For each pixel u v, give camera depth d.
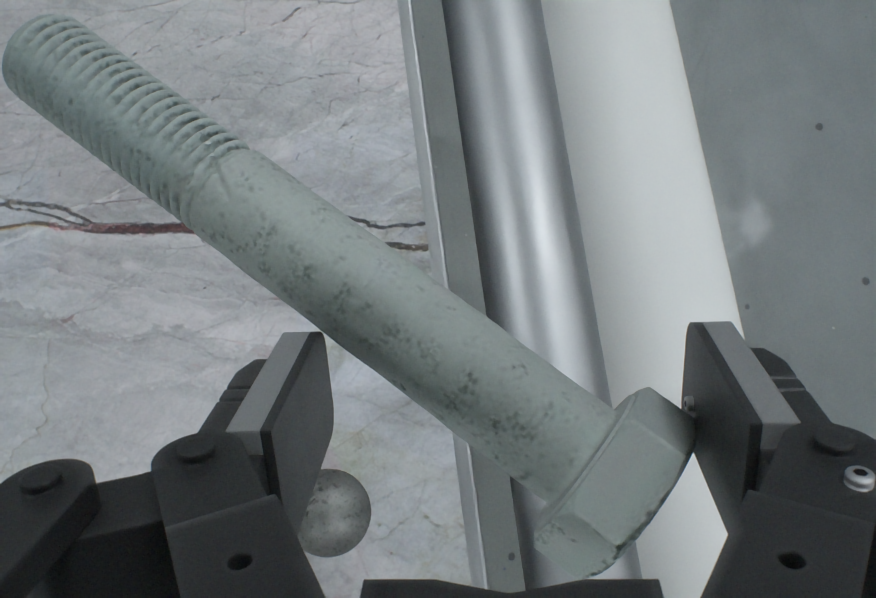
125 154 0.147
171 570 0.103
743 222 1.328
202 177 0.143
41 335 0.349
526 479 0.134
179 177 0.144
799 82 1.381
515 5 0.376
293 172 0.361
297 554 0.078
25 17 0.387
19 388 0.344
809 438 0.100
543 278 0.343
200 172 0.143
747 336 1.284
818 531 0.077
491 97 0.366
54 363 0.346
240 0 0.383
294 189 0.144
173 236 0.357
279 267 0.140
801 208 1.328
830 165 1.343
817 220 1.322
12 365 0.346
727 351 0.126
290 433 0.121
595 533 0.122
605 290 0.539
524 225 0.350
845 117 1.362
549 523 0.128
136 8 0.385
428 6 1.451
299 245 0.139
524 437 0.130
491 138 0.363
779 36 1.403
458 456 0.329
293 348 0.136
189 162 0.144
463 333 0.135
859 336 1.275
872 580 0.097
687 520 0.495
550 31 0.590
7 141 0.372
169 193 0.146
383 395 0.335
